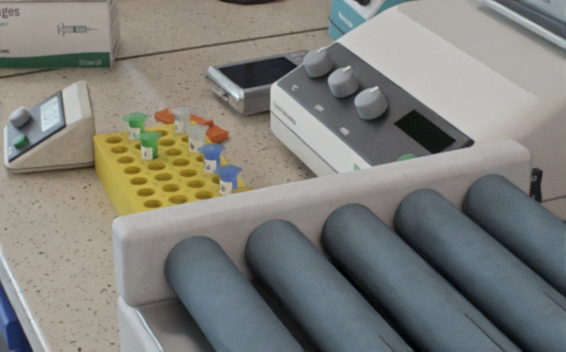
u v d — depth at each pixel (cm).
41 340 65.2
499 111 71.9
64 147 82.1
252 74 92.9
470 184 64.0
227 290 53.4
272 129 85.1
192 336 56.3
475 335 50.4
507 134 70.5
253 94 90.2
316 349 55.4
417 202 61.2
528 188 65.9
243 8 113.6
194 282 54.8
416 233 60.3
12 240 74.5
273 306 58.6
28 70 99.6
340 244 58.9
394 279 55.0
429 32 81.5
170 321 57.4
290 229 58.3
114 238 58.0
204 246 56.7
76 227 76.1
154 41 105.6
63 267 71.7
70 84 96.9
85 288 69.7
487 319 52.4
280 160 84.8
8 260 72.5
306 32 108.0
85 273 71.2
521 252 59.3
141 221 57.7
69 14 97.6
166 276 57.6
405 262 55.6
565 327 51.1
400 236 62.4
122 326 59.7
